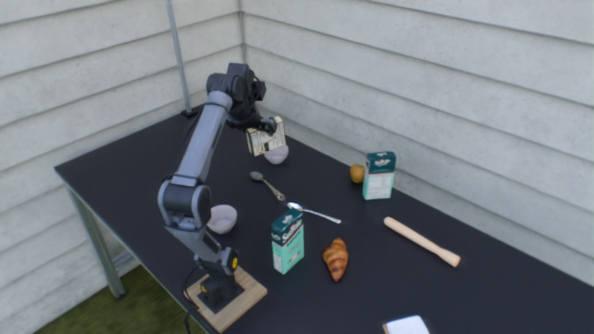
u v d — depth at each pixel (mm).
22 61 1444
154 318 1948
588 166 1250
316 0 1710
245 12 2065
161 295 2055
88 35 1577
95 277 2046
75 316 1963
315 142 2108
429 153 1644
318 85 1912
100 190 1467
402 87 1587
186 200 756
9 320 1797
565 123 1239
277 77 2089
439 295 1076
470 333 985
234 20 2076
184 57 1930
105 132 1794
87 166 1592
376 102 1717
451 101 1468
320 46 1802
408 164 1732
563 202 1352
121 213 1363
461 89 1428
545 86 1227
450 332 988
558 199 1360
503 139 1402
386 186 1368
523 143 1361
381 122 1734
